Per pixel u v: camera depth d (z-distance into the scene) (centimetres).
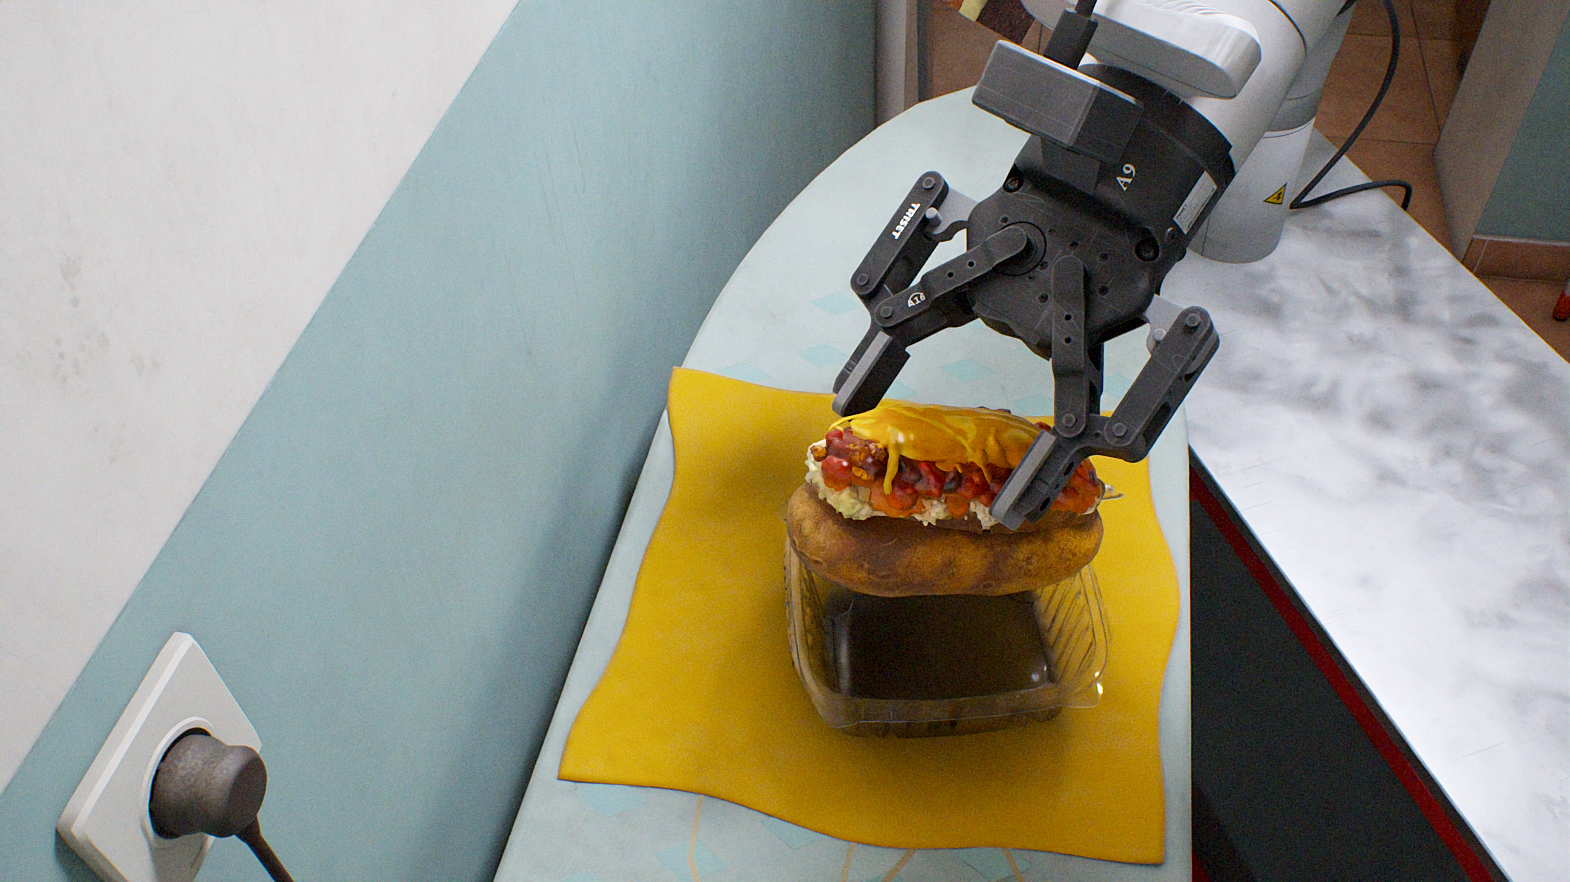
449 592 74.0
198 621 50.8
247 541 53.4
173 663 48.4
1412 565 96.5
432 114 65.5
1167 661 80.2
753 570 86.4
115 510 45.4
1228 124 48.4
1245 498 101.5
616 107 92.9
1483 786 84.5
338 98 56.6
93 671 45.1
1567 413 106.0
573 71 83.7
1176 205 48.6
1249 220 116.5
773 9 140.3
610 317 97.1
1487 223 226.8
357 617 63.5
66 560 43.3
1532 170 218.0
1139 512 88.2
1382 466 103.1
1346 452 104.2
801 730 78.2
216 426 50.7
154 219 45.7
